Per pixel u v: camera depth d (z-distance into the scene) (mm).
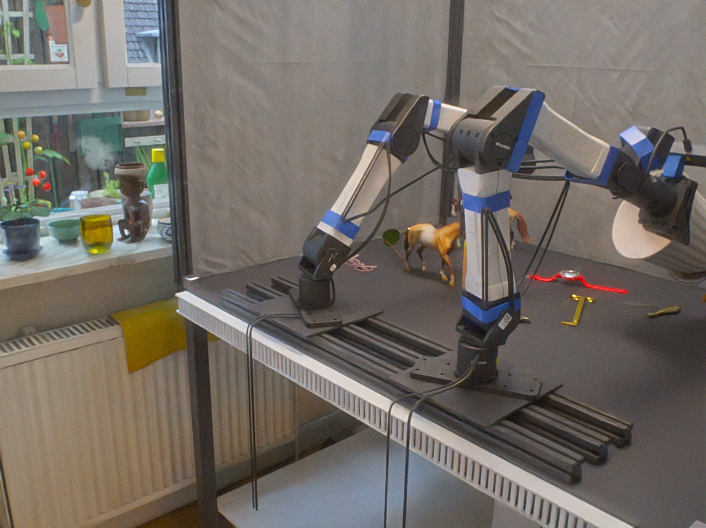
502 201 977
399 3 1874
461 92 2074
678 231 1141
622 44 1675
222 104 1589
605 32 1698
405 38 1926
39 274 1564
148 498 1940
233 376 2042
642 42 1635
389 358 1218
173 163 1510
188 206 1552
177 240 1575
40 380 1648
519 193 1987
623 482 893
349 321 1316
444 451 993
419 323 1407
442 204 2173
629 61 1670
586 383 1162
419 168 2090
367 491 1874
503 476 914
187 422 1968
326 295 1350
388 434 1031
